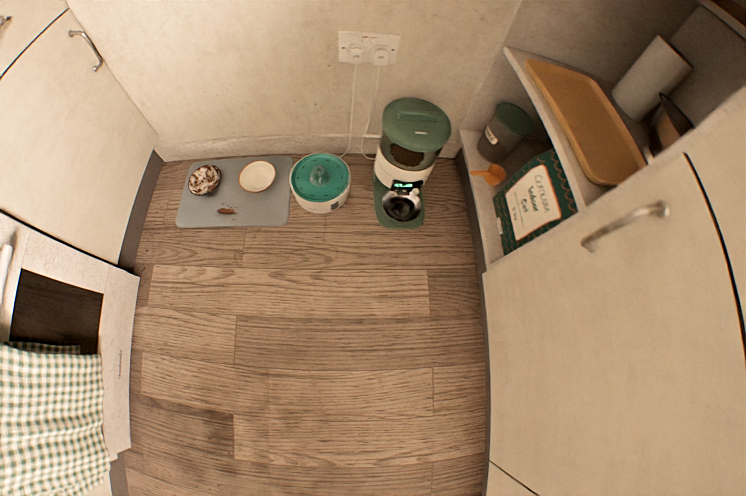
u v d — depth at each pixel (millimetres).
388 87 693
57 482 219
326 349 729
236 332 737
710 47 203
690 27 231
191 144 870
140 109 690
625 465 160
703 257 130
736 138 84
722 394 82
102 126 541
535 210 524
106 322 557
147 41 476
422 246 844
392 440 635
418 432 643
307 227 859
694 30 224
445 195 913
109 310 575
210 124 804
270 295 780
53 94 353
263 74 640
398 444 630
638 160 384
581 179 363
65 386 331
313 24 510
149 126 754
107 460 363
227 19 472
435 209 892
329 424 651
